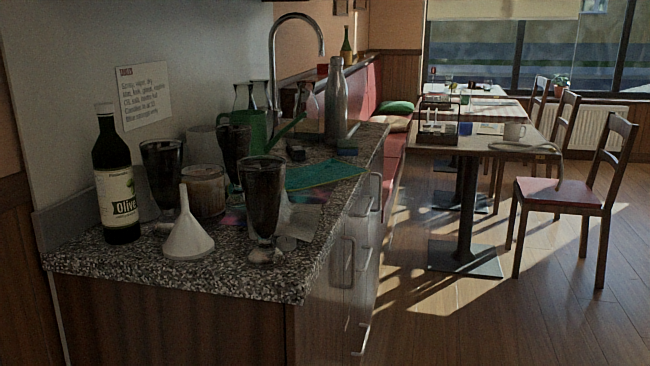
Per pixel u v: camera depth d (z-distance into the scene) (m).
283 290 0.792
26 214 0.892
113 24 1.047
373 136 1.805
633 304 2.320
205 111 1.491
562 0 4.349
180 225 0.877
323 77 2.621
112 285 0.893
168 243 0.882
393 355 1.970
